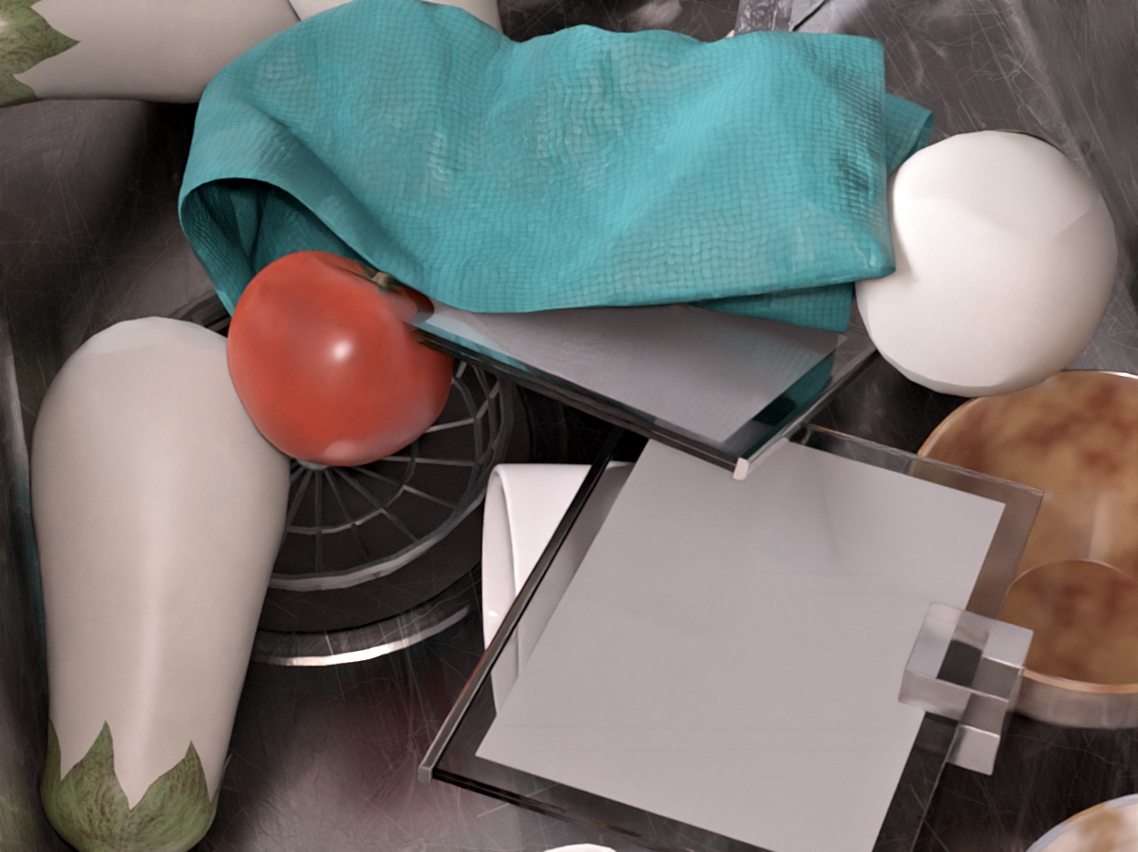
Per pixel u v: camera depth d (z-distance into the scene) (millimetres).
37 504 826
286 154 838
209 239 834
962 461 854
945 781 845
